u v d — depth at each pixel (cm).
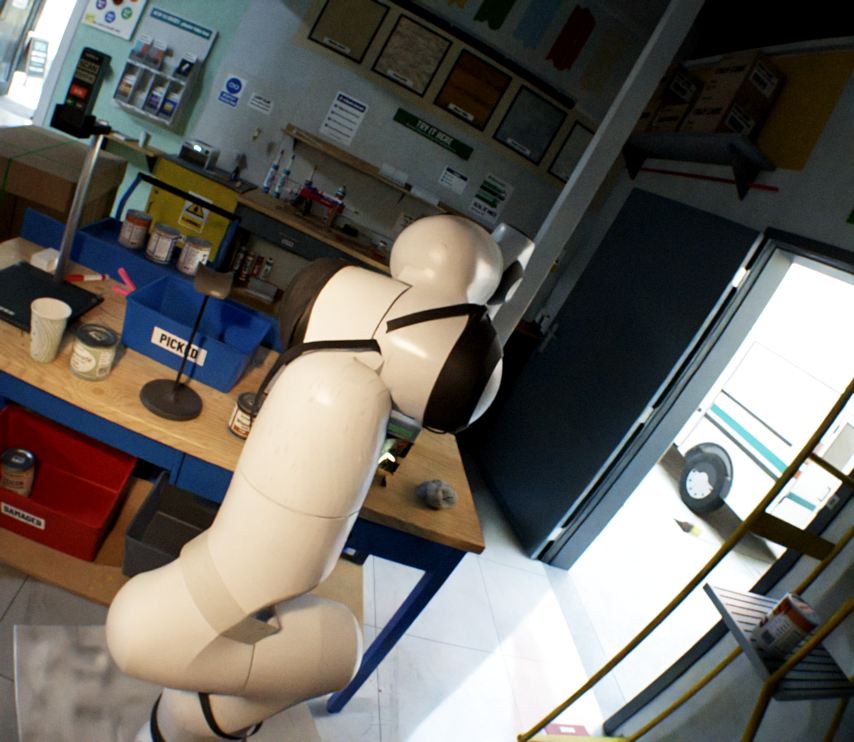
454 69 321.6
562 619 235.5
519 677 187.7
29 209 113.5
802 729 112.0
